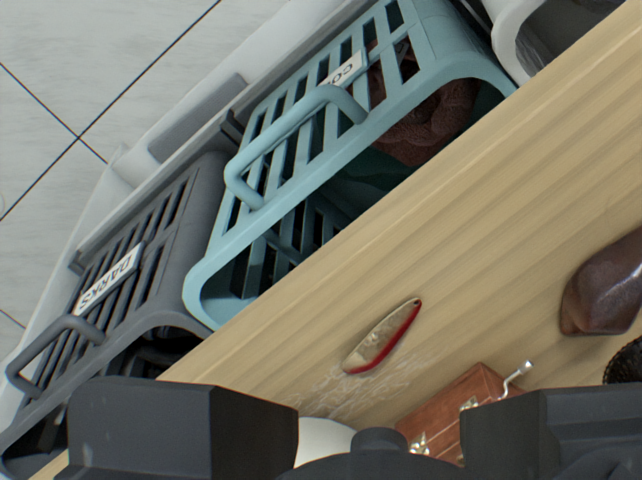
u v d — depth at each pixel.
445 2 0.704
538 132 0.305
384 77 0.566
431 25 0.599
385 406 0.338
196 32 1.069
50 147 1.054
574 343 0.357
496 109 0.322
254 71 1.029
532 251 0.327
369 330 0.318
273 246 0.660
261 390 0.314
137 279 0.675
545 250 0.328
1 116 1.010
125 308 0.658
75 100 1.043
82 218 0.872
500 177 0.307
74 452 0.104
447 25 0.598
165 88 1.084
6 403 0.560
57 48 1.007
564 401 0.128
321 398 0.325
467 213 0.309
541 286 0.336
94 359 0.485
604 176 0.323
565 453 0.116
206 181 0.710
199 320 0.498
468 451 0.174
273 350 0.307
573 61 0.312
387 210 0.313
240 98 0.807
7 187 1.051
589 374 0.369
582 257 0.336
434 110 0.662
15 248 1.091
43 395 0.519
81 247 0.809
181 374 0.313
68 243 0.822
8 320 1.131
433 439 0.320
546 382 0.362
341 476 0.087
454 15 0.653
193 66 1.086
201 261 0.492
